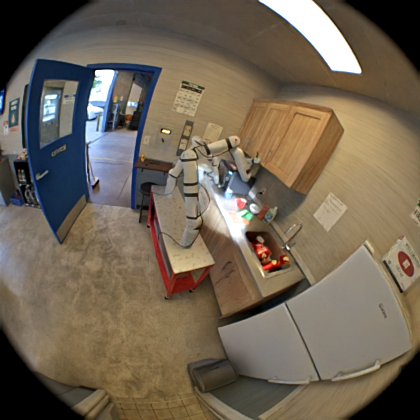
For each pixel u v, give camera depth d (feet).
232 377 1.686
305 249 3.709
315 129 2.591
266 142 4.291
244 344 2.537
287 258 3.677
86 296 2.751
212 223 5.556
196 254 3.502
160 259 4.714
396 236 1.247
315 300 1.489
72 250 3.538
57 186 2.837
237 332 2.899
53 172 2.439
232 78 4.051
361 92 1.474
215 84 4.130
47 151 1.835
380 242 1.648
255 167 5.781
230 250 4.209
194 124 5.153
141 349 2.408
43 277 1.915
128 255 4.869
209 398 1.153
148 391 1.233
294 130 3.212
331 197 3.086
